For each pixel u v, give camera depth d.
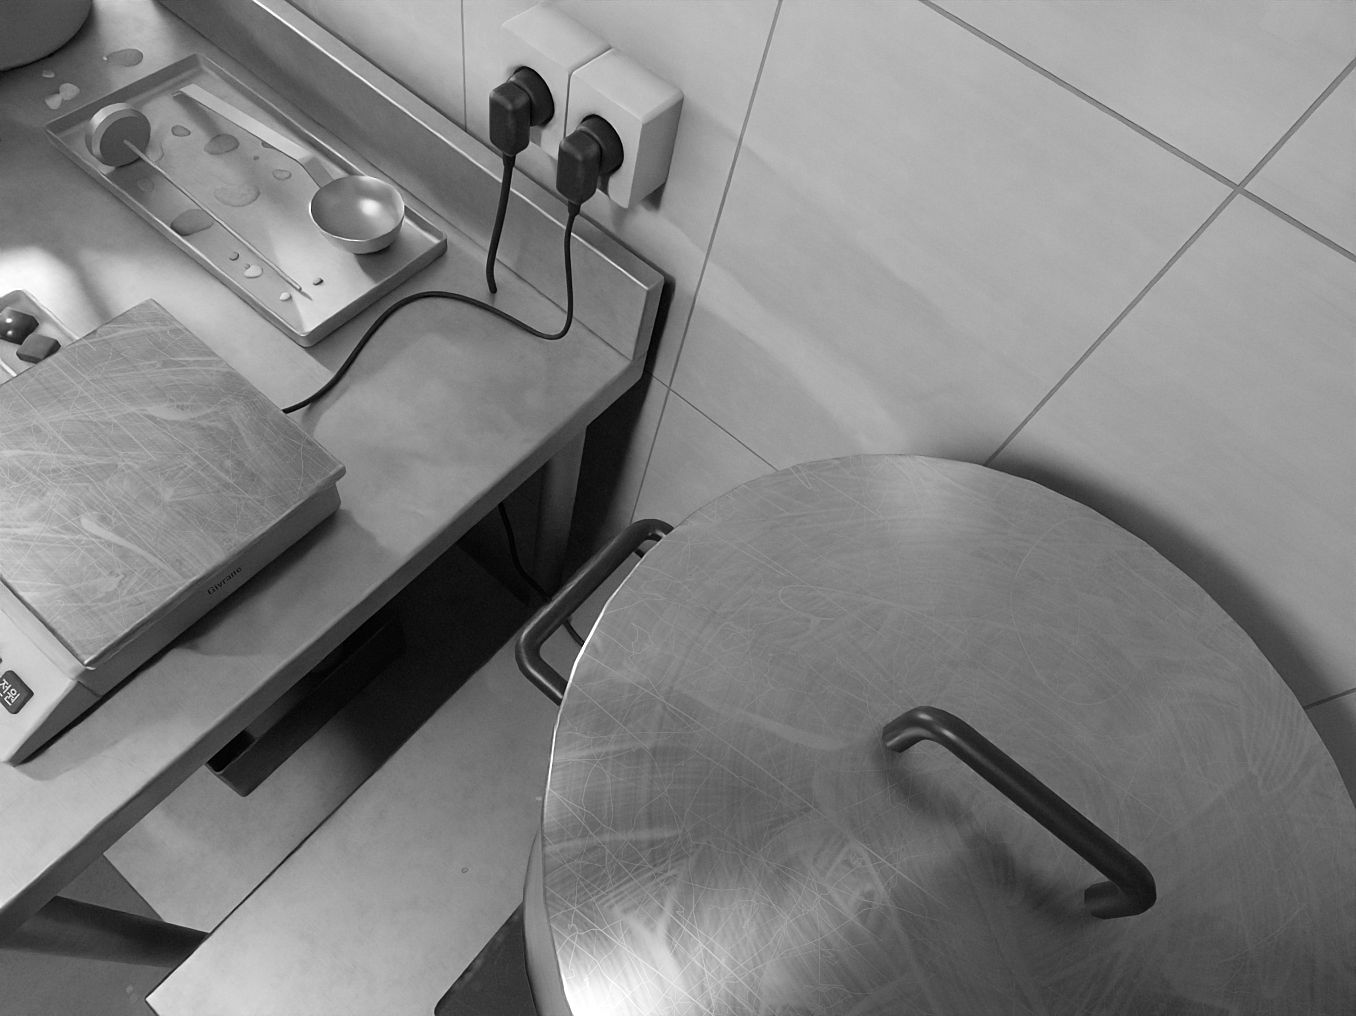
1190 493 0.528
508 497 1.228
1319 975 0.333
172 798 1.135
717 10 0.524
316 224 0.724
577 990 0.298
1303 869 0.352
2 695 0.521
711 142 0.592
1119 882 0.299
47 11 0.793
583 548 1.173
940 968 0.309
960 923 0.317
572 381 0.734
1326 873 0.354
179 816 1.126
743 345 0.703
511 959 0.643
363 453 0.674
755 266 0.639
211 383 0.603
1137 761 0.357
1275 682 0.395
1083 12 0.403
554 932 0.306
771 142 0.560
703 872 0.316
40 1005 1.177
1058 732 0.357
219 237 0.748
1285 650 0.557
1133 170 0.433
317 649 0.613
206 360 0.611
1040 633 0.379
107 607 0.522
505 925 0.655
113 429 0.576
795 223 0.590
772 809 0.327
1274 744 0.377
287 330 0.703
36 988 1.185
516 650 0.429
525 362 0.736
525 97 0.592
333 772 1.178
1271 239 0.413
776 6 0.499
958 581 0.387
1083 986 0.313
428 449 0.684
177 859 1.103
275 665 0.589
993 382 0.569
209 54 0.856
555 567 1.072
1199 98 0.396
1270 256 0.418
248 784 1.122
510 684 0.942
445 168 0.743
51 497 0.549
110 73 0.825
